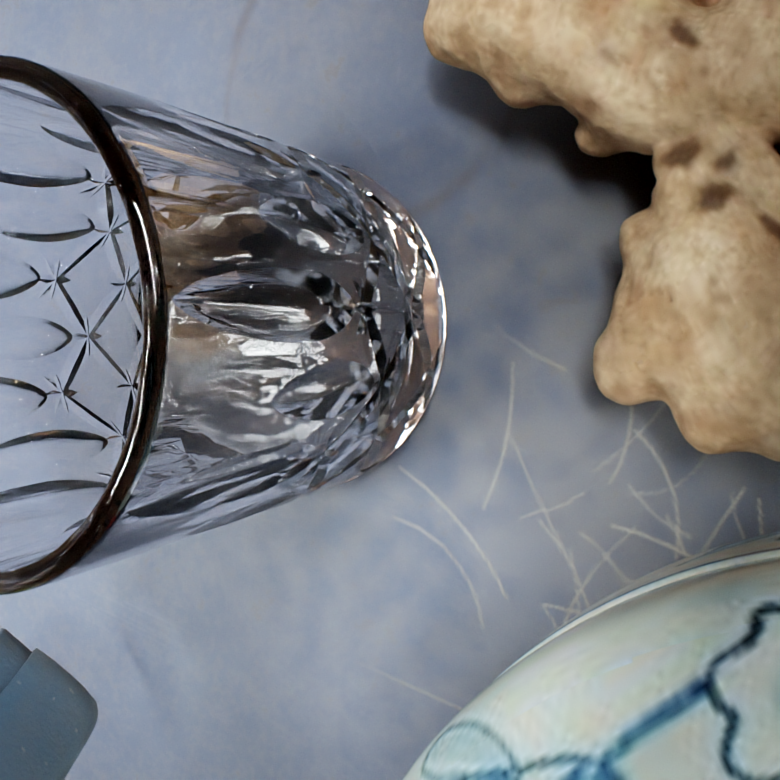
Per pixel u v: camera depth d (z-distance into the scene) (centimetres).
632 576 16.0
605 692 8.9
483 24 15.0
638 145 13.9
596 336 16.4
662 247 13.4
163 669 24.0
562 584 16.9
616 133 14.0
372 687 19.8
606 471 16.3
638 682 8.6
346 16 19.7
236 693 22.4
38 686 6.8
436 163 18.5
